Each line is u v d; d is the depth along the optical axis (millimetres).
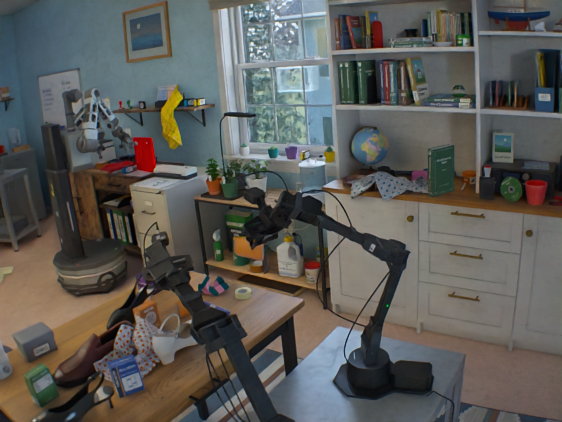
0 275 3737
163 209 3346
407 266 2621
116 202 4044
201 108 3519
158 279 1262
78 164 3264
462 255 2384
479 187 2346
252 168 3283
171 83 3817
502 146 2434
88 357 1262
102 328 1529
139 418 1104
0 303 3313
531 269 2245
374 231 2682
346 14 2760
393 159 2959
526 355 2374
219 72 3503
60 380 1202
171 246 3413
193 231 3556
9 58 5073
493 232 2315
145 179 3639
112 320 1499
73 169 3260
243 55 3529
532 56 2344
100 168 4005
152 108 3779
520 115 2220
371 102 2738
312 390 1463
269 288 3367
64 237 3363
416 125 2818
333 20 2649
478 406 2057
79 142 3211
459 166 2745
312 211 1312
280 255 3213
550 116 2139
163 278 1267
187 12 3530
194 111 3763
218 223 3771
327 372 1547
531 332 2322
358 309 2958
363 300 2841
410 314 2693
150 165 3719
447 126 2718
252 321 1540
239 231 3598
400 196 2515
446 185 2475
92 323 1561
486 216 2306
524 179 2276
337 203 2751
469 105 2371
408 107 2526
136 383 1200
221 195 3402
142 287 1753
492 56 2463
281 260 3221
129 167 3770
